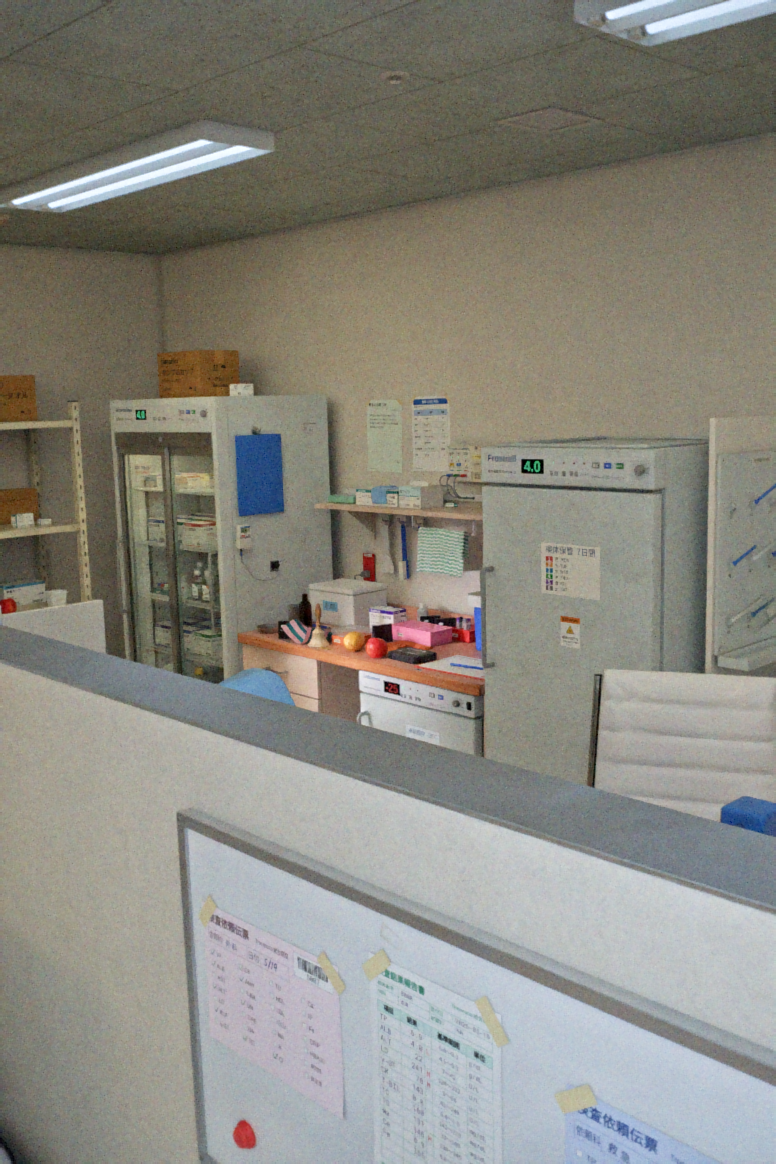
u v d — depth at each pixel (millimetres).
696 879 741
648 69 2691
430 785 937
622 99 2964
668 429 3767
